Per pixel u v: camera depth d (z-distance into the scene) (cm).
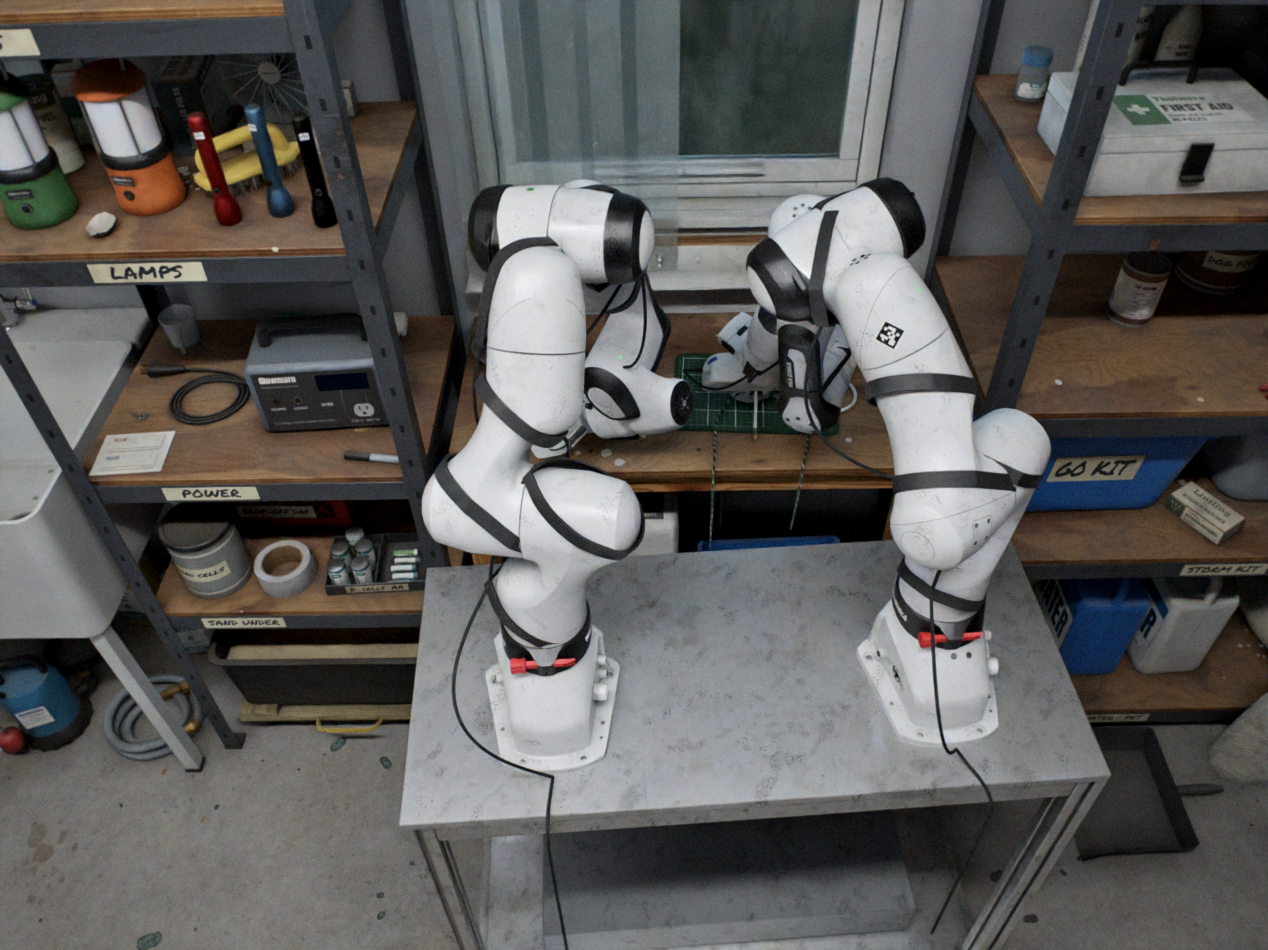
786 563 155.5
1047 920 198.5
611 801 128.0
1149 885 203.0
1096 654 220.2
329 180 129.3
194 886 205.8
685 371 171.7
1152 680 224.8
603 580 153.6
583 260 113.6
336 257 137.8
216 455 172.0
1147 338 171.9
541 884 190.3
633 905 177.2
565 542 112.9
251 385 166.7
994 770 130.2
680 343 198.7
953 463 112.0
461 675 141.8
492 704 137.3
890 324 109.9
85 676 233.8
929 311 110.7
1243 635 233.0
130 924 200.3
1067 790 132.0
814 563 155.4
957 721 132.5
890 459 174.6
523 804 127.8
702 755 132.4
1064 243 136.5
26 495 209.4
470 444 114.5
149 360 191.0
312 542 205.7
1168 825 211.7
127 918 201.2
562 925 141.8
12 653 247.7
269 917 201.1
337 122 123.8
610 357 150.6
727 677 140.9
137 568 183.5
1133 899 201.1
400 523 209.1
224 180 137.7
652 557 156.7
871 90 178.1
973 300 180.3
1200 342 170.9
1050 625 225.9
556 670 128.9
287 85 148.7
